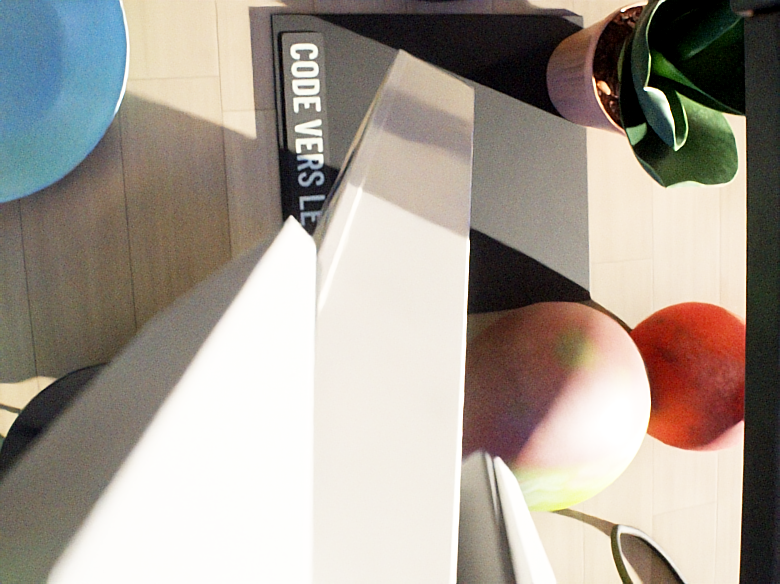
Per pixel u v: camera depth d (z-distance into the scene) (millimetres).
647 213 488
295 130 418
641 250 490
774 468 185
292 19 412
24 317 391
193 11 398
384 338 90
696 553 528
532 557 79
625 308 491
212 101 406
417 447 77
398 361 87
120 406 52
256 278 63
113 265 401
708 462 523
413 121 153
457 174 141
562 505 410
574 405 374
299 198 423
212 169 410
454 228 122
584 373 378
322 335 85
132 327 407
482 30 443
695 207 498
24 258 388
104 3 370
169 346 60
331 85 422
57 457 51
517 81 452
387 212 116
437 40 436
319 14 416
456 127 162
